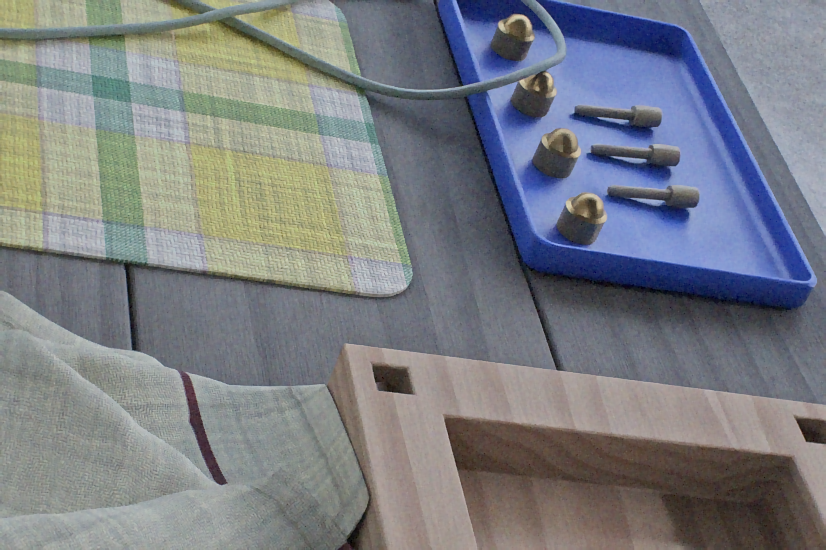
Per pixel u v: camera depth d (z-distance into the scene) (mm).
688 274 749
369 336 670
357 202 730
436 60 840
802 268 779
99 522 519
